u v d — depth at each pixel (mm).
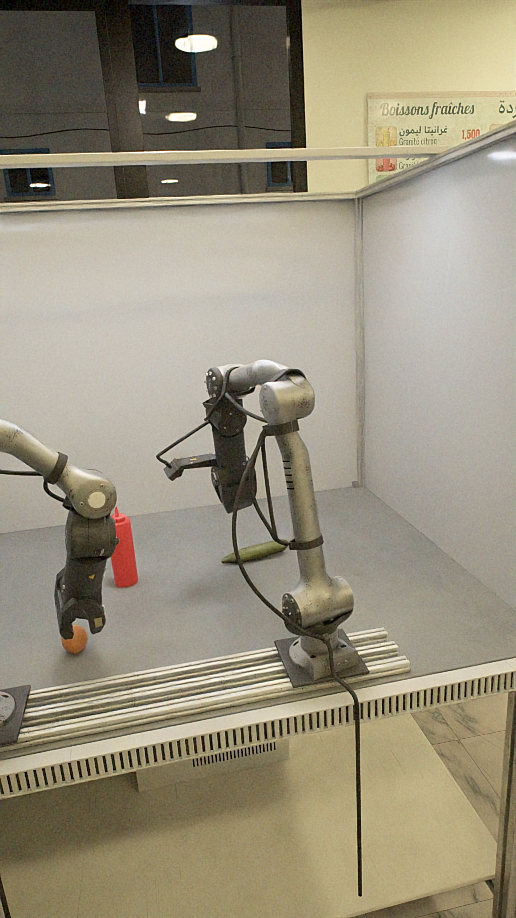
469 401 1255
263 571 1404
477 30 3223
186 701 952
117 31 2962
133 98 3055
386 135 3270
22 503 1729
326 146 3245
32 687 1039
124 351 1672
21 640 1185
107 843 1403
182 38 8257
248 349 1744
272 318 1734
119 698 966
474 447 1257
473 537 1304
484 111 3330
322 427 1860
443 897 1466
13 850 1401
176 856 1360
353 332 1797
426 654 1060
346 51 3133
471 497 1293
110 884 1306
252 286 1697
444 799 1462
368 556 1445
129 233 1591
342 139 3250
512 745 1154
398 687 984
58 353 1637
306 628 1001
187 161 1143
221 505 1845
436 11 3159
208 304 1685
